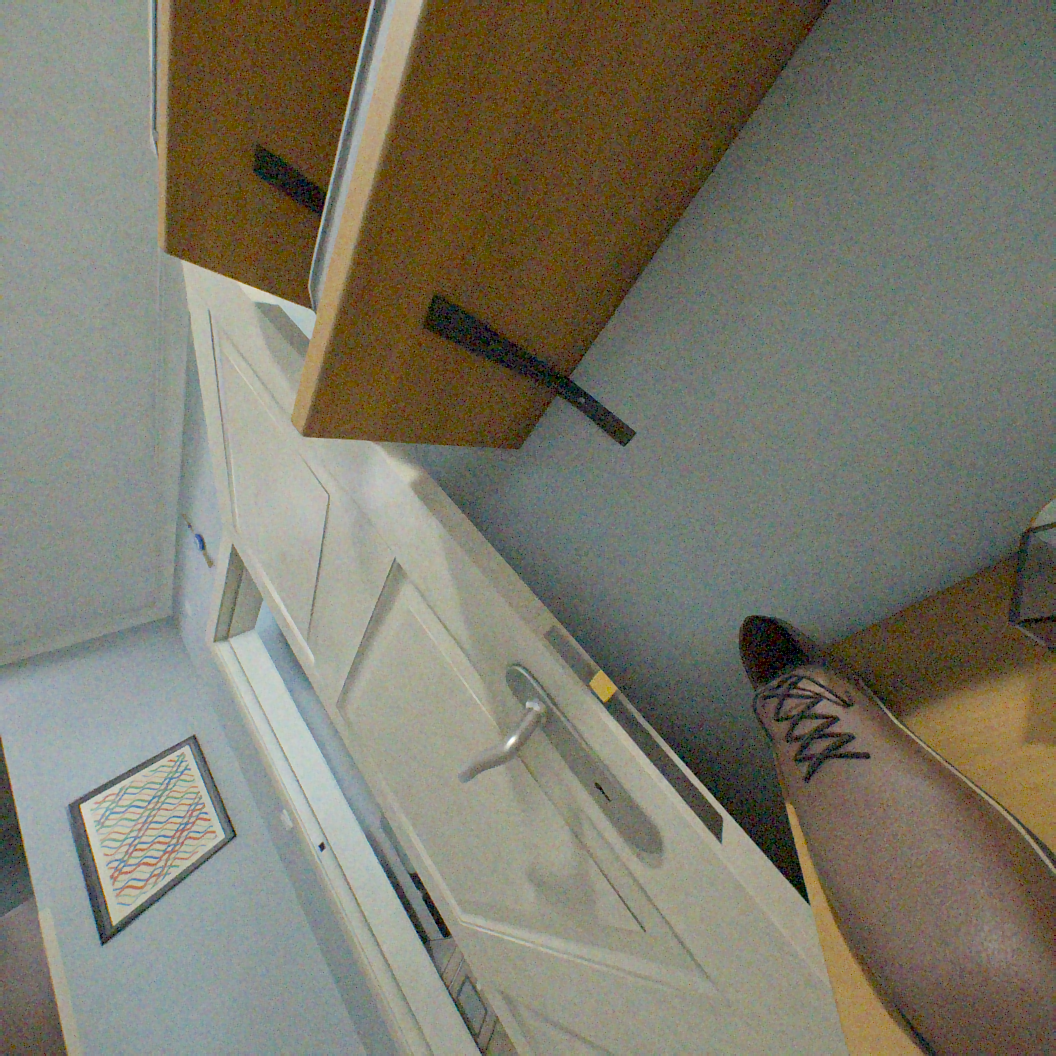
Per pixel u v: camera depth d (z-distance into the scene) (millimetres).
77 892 1259
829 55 280
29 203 820
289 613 909
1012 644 209
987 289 256
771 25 249
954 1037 111
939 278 267
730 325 344
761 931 237
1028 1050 101
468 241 208
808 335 314
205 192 302
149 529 1621
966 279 260
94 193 871
